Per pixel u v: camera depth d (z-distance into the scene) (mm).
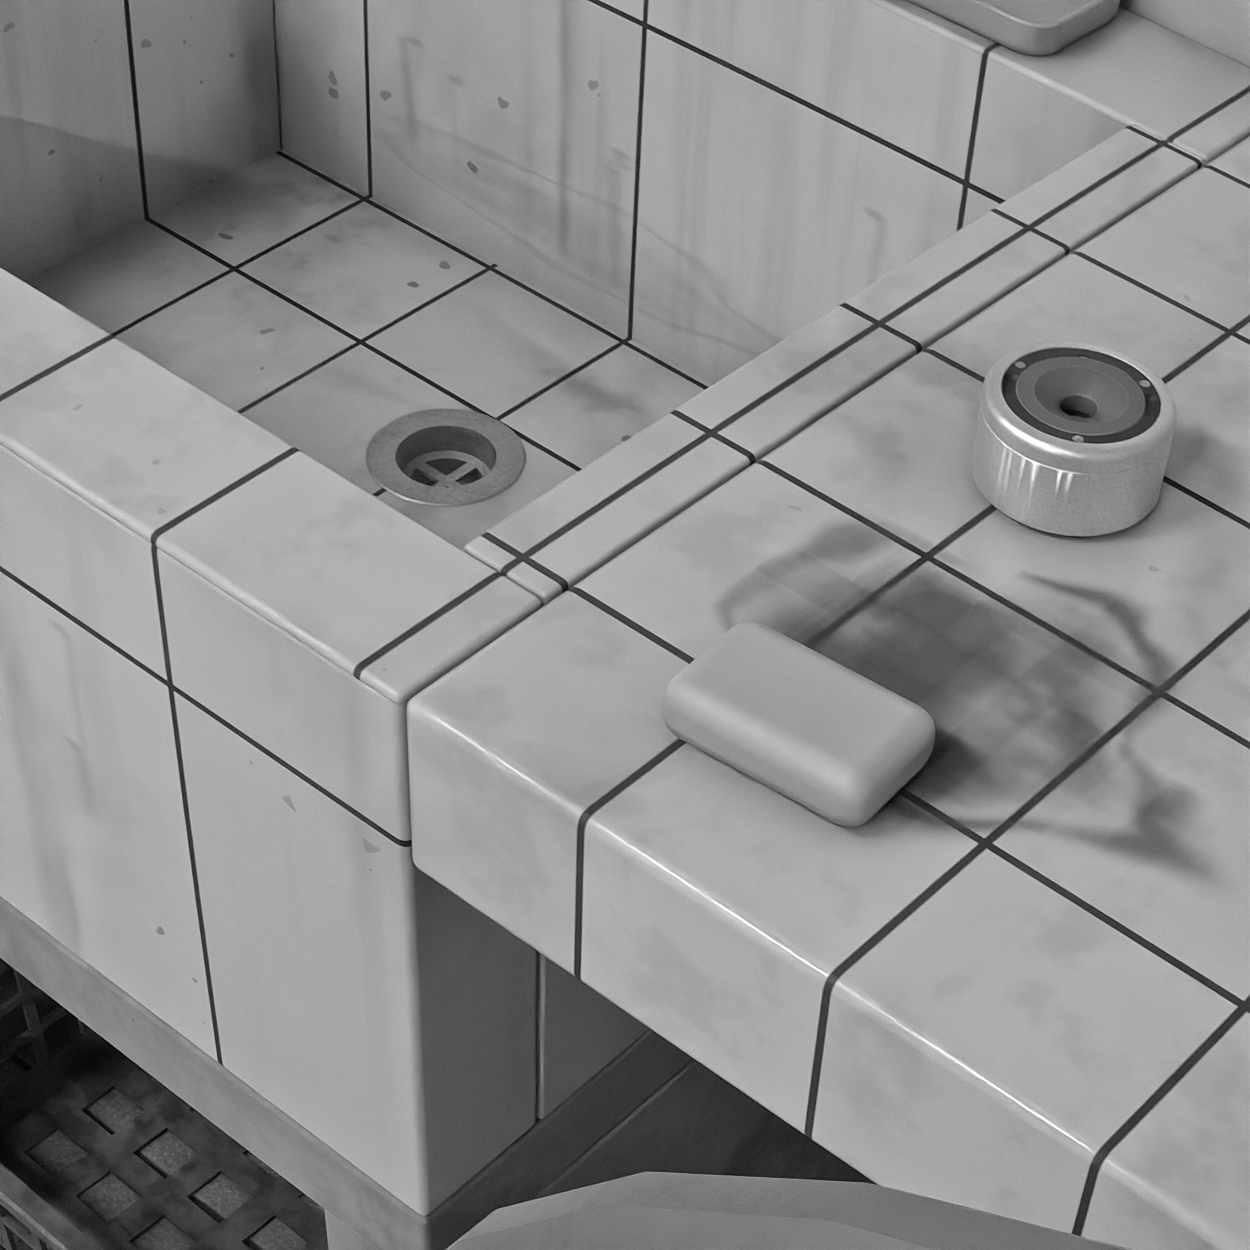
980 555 938
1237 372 1027
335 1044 1041
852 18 1198
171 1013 1123
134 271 1423
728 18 1245
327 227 1466
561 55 1328
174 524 904
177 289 1416
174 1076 1161
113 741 1008
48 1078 1749
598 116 1339
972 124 1194
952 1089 799
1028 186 1196
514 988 1039
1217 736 893
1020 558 940
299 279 1433
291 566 896
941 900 831
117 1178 1727
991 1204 822
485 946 1001
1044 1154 789
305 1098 1088
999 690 895
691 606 904
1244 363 1031
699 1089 1243
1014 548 943
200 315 1403
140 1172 1728
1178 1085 795
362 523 914
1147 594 935
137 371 955
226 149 1476
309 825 949
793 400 983
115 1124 1754
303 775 931
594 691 873
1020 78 1161
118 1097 1768
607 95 1326
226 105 1455
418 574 900
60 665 999
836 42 1213
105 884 1089
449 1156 1073
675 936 843
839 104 1235
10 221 1374
